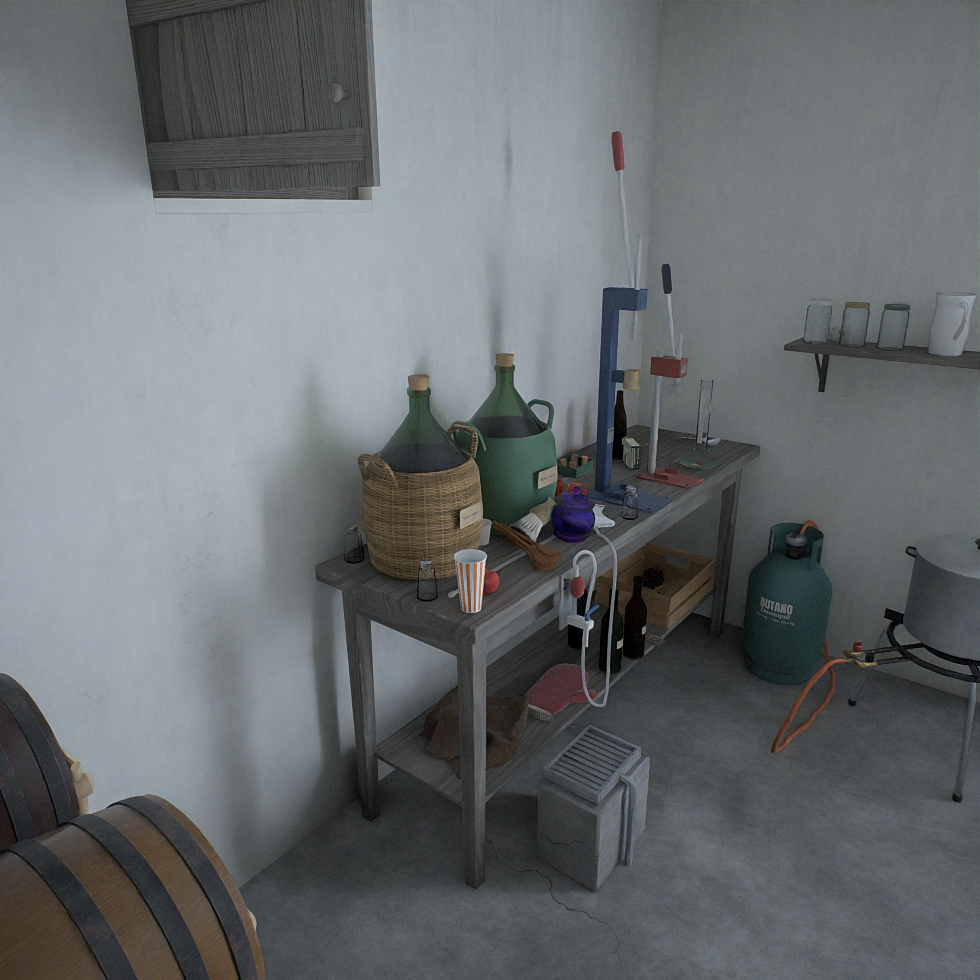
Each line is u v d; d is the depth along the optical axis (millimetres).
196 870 896
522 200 2478
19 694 1201
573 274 2798
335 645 2214
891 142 2579
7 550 1464
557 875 2142
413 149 2067
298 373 1916
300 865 2181
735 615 3401
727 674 3058
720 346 3120
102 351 1528
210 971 859
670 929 1980
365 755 2246
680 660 3155
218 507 1812
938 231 2565
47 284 1425
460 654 1868
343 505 2128
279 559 1988
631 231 3063
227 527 1843
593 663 2701
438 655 2617
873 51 2543
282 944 1947
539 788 2106
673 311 3203
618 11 2687
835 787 2460
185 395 1688
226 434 1789
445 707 2357
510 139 2372
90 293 1488
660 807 2382
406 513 1880
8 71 1311
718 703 2879
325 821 2333
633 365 3305
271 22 1294
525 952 1921
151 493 1671
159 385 1636
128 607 1683
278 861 2195
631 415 3385
